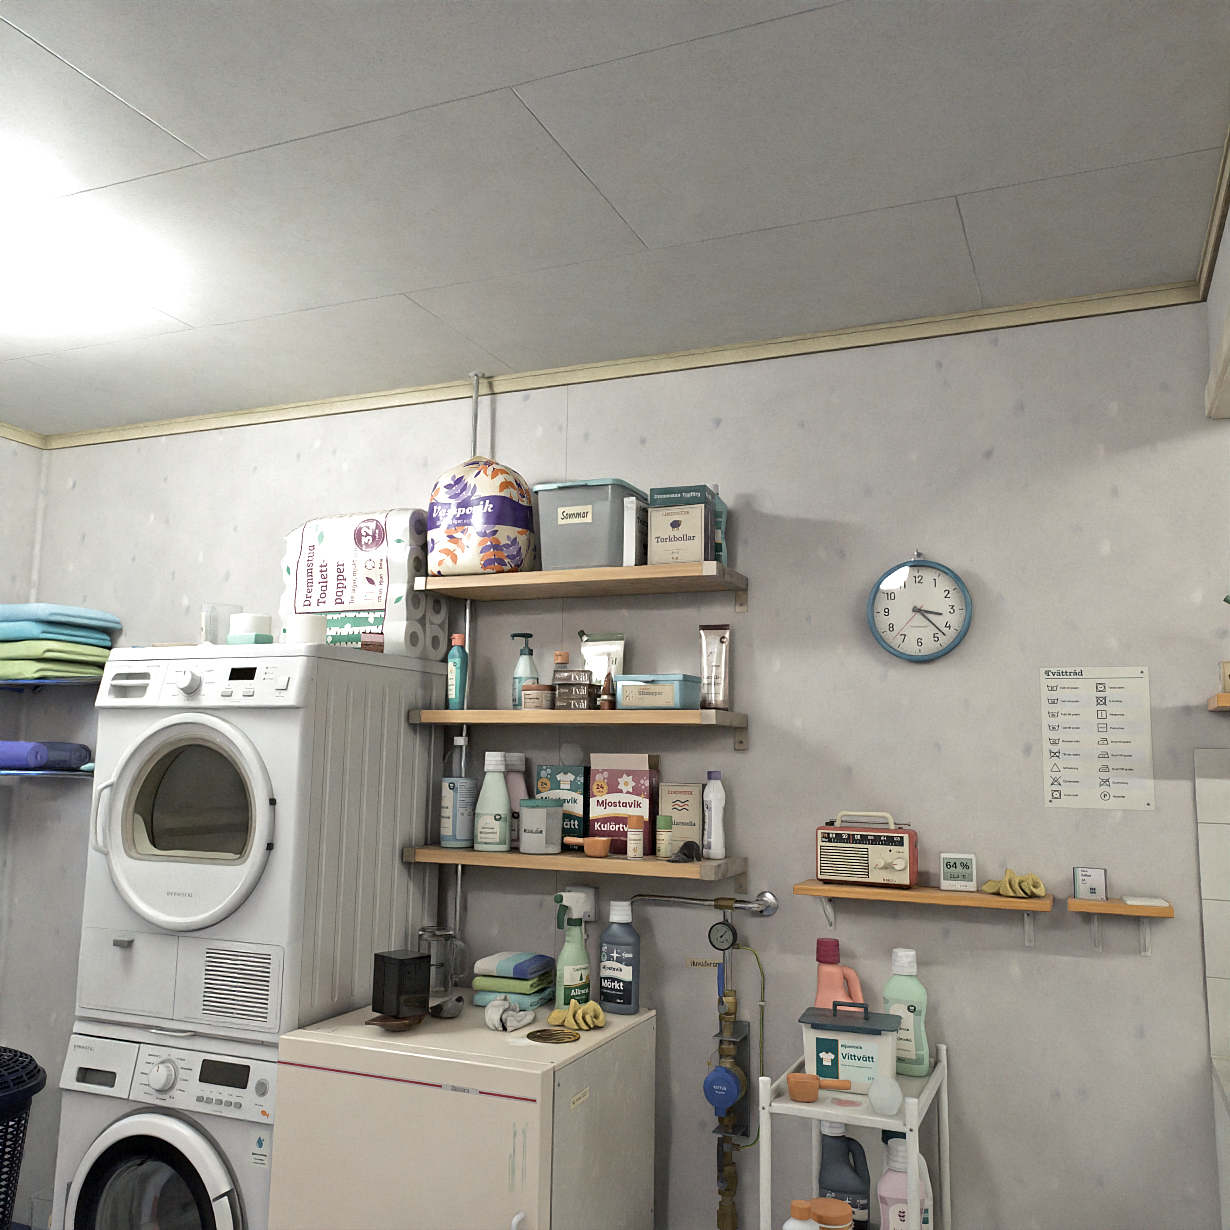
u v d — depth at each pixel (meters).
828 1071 2.195
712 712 2.452
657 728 2.764
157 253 2.350
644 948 2.706
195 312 2.660
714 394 2.816
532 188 2.050
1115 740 2.353
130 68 1.719
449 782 2.766
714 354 2.816
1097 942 2.306
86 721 3.524
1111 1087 2.280
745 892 2.621
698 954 2.651
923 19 1.572
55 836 3.513
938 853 2.466
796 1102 2.116
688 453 2.824
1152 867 2.299
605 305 2.571
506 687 2.947
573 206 2.114
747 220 2.157
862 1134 2.456
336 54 1.672
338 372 3.057
